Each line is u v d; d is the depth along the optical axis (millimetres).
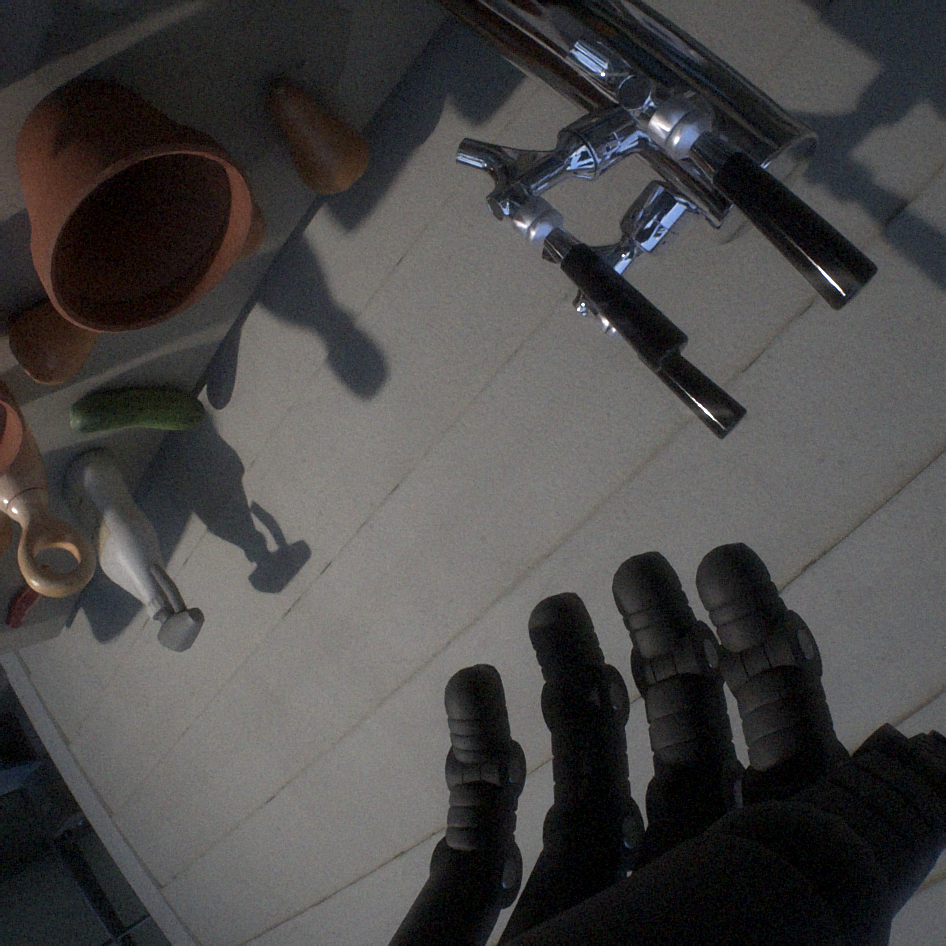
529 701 662
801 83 474
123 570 706
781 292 512
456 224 633
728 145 237
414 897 767
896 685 501
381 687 750
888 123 451
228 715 876
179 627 683
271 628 820
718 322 538
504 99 599
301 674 801
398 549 709
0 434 485
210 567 852
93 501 716
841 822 85
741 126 301
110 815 1083
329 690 785
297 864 861
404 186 658
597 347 586
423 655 717
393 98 647
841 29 451
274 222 665
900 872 83
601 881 158
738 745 568
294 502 771
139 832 1048
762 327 523
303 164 573
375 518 716
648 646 192
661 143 249
